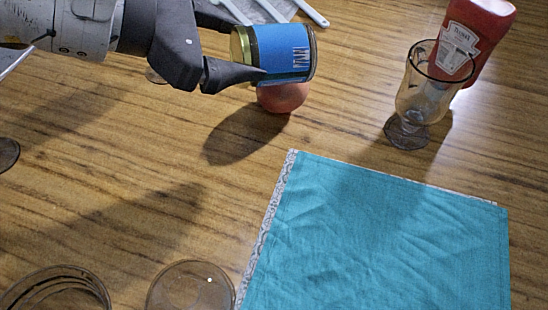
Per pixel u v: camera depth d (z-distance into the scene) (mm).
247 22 693
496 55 675
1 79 616
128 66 641
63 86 611
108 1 321
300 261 446
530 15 750
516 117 588
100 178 510
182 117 576
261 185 508
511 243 465
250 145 547
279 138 555
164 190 501
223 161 530
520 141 560
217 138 553
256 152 540
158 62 370
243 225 474
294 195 497
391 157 539
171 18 381
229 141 550
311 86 619
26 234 461
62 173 514
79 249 451
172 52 355
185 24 386
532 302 424
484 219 481
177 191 501
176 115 578
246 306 413
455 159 538
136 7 353
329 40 690
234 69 393
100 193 497
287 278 434
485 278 437
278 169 524
